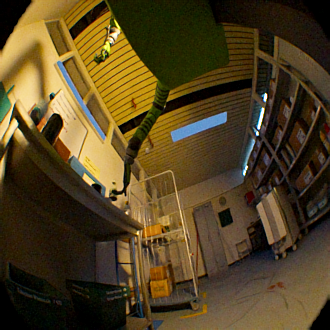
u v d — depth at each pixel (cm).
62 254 56.3
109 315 37.1
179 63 32.6
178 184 416.7
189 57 31.5
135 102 200.8
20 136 15.7
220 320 55.2
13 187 25.1
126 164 65.1
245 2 9.2
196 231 360.5
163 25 23.5
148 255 207.1
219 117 256.9
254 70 174.8
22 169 25.5
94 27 93.8
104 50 42.4
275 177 169.1
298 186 105.0
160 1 17.9
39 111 24.3
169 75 35.0
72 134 100.1
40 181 34.2
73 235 75.1
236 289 102.9
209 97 232.6
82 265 71.5
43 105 26.3
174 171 362.2
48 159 29.2
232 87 219.2
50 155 28.5
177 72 34.7
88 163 121.9
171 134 268.1
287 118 103.3
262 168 207.4
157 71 33.4
